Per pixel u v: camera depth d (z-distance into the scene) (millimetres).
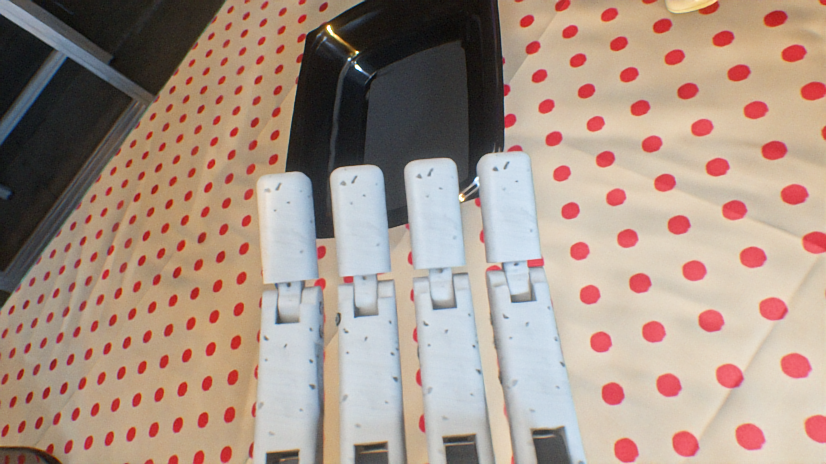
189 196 567
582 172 358
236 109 586
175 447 442
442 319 141
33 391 569
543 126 387
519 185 147
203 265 513
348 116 477
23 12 1664
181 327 494
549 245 350
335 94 482
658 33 370
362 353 137
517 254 145
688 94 343
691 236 310
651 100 354
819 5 325
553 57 406
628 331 307
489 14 384
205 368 459
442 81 448
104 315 559
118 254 590
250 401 422
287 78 562
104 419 497
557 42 409
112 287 572
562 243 346
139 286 549
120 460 467
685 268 305
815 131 300
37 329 612
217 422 430
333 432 375
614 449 288
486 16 385
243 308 465
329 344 406
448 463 126
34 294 644
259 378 136
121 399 497
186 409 452
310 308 144
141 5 2867
